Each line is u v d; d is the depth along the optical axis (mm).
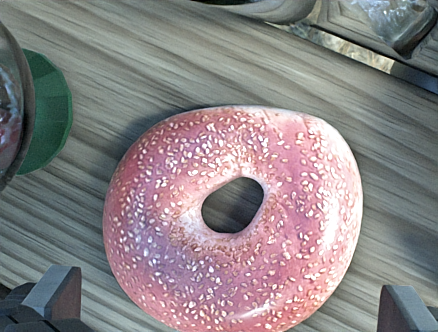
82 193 360
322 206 309
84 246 360
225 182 330
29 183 367
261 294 312
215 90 343
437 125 319
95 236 359
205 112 324
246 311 314
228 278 315
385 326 206
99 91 356
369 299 328
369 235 327
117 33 353
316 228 309
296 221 311
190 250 321
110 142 356
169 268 320
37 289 191
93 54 357
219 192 343
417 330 178
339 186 310
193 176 322
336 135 317
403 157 323
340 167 311
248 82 339
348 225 311
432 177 320
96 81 357
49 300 184
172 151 322
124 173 329
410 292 206
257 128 317
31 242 367
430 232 321
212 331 320
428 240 321
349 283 330
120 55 353
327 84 330
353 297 330
